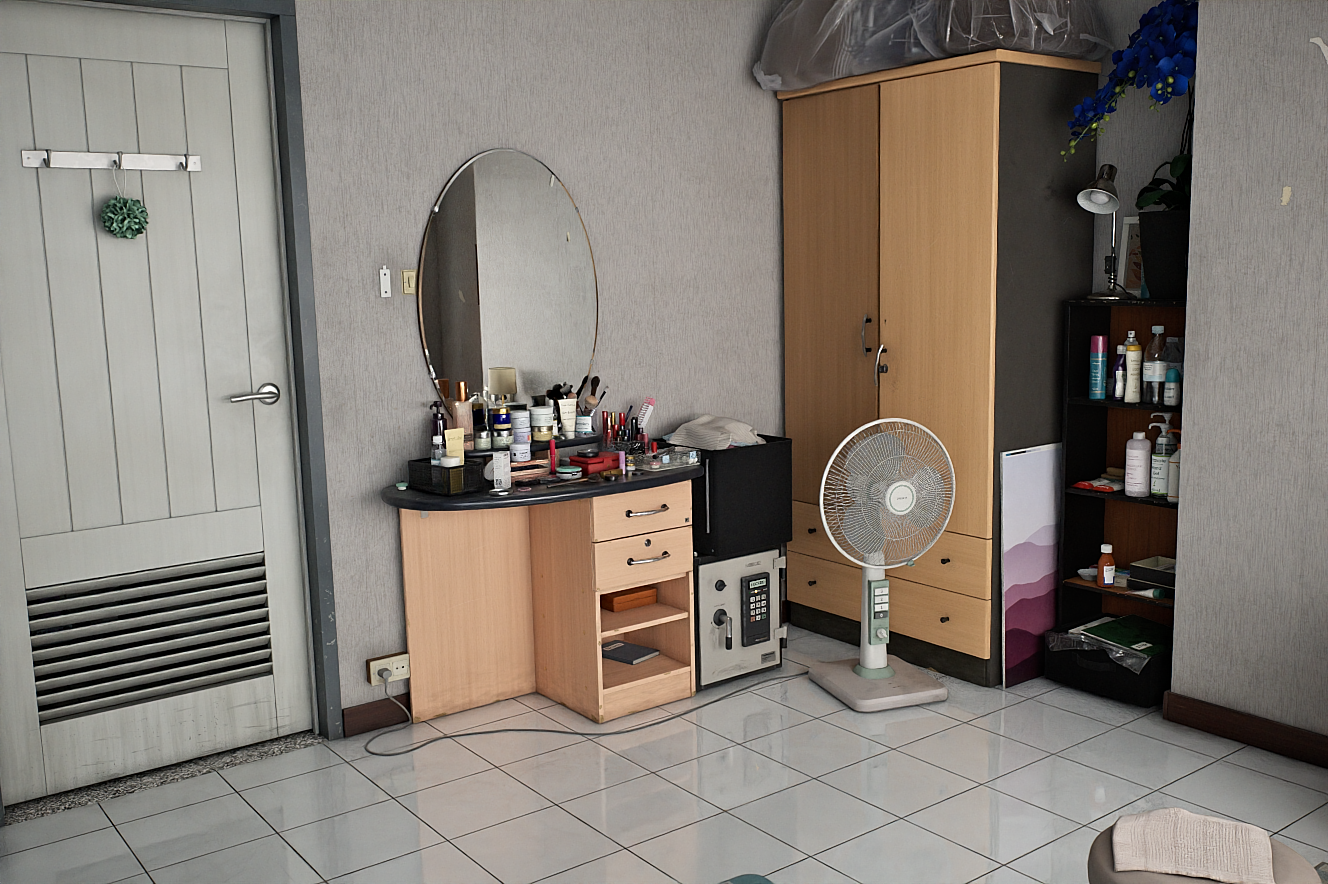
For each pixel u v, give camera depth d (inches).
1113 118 149.93
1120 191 150.25
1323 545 122.72
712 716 142.82
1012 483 147.42
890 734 136.16
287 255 131.86
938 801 119.15
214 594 132.83
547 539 145.96
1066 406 148.85
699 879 105.21
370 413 137.15
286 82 127.41
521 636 150.18
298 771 129.95
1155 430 149.11
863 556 149.25
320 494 134.38
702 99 160.42
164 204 125.17
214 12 124.55
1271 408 125.41
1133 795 119.44
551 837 113.59
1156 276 138.70
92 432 123.34
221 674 133.66
